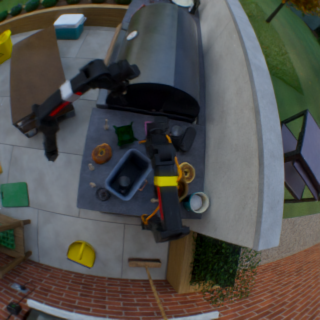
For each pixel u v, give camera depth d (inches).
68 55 76.17
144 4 49.53
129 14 46.83
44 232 61.02
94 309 36.76
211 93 43.15
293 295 36.52
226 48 36.02
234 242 27.15
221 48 38.43
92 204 35.48
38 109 19.41
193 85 34.67
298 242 89.84
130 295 50.54
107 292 49.85
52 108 19.14
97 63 18.24
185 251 57.50
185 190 35.02
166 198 21.12
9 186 59.06
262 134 24.17
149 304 45.47
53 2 60.36
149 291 55.56
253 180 25.77
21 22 61.48
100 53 80.25
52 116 20.48
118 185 37.27
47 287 40.39
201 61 48.52
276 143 24.59
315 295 28.29
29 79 52.93
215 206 35.54
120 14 75.59
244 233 25.31
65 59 75.45
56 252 60.64
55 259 59.82
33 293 32.87
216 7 40.06
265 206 22.14
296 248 88.72
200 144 43.21
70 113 71.77
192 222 44.52
